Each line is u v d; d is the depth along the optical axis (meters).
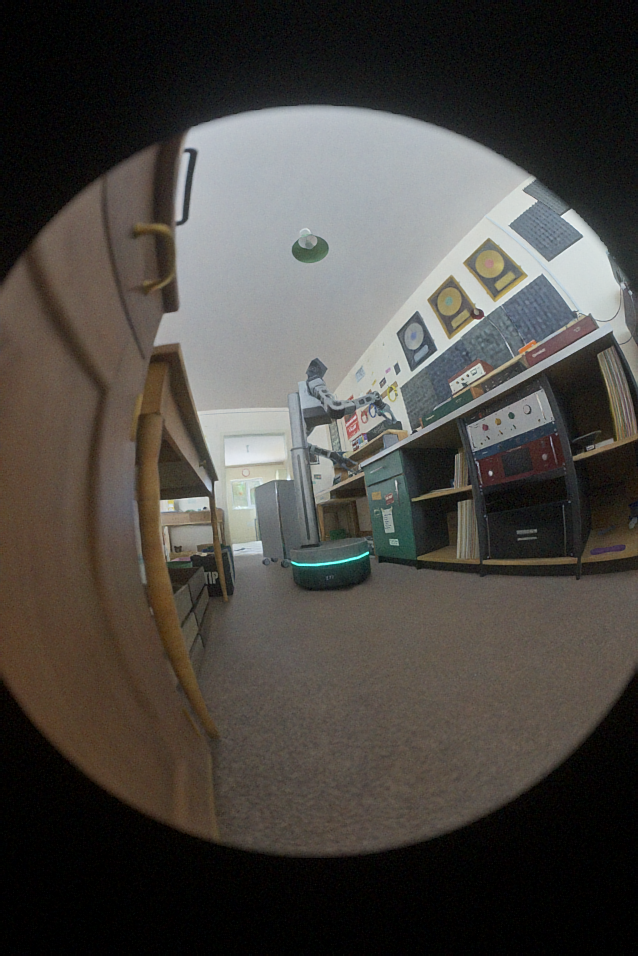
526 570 0.725
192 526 3.523
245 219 0.930
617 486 0.426
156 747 0.072
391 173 0.511
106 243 0.057
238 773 0.152
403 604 0.921
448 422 1.121
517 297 0.865
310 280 1.714
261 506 2.623
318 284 1.775
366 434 2.650
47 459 0.074
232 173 0.458
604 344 0.239
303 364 3.146
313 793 0.118
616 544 0.312
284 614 1.025
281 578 1.831
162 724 0.105
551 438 0.573
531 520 0.702
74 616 0.074
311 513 1.564
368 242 1.271
